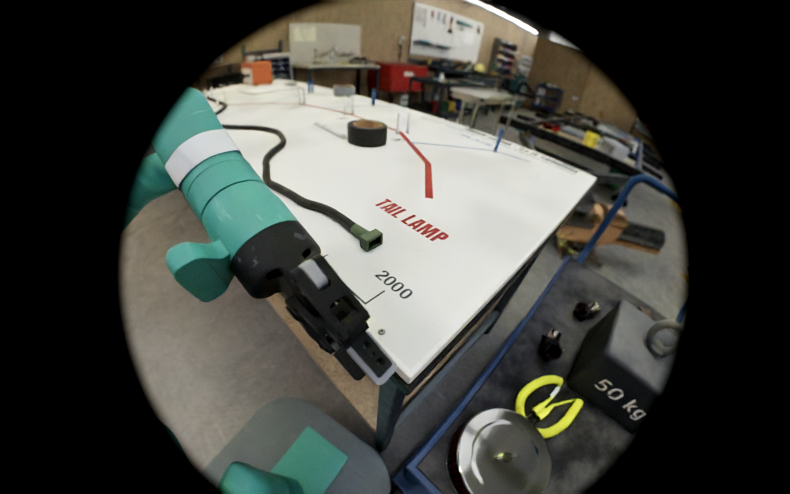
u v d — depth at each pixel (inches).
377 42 142.74
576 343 24.86
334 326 6.36
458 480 15.19
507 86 83.66
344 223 14.85
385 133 25.91
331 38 122.04
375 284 12.23
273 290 8.78
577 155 170.28
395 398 16.95
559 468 16.42
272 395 39.54
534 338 24.91
